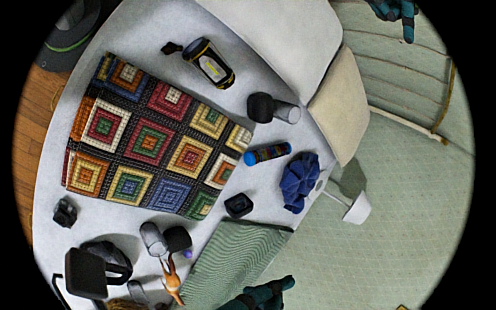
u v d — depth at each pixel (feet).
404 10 0.430
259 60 2.020
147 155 1.632
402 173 3.410
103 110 1.246
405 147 3.505
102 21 2.104
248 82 2.060
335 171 4.426
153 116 1.533
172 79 1.575
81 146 1.217
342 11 2.244
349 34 2.651
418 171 3.167
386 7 0.489
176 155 1.809
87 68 1.085
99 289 0.228
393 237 3.107
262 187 2.886
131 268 1.751
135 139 1.513
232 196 2.580
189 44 1.522
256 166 2.628
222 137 2.011
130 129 1.453
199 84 1.745
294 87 2.157
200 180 2.051
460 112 1.894
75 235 1.425
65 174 1.209
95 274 0.241
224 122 1.972
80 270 0.219
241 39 1.788
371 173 3.877
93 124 1.230
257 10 1.326
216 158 2.051
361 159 4.120
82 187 1.323
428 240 2.545
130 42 1.218
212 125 1.909
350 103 2.689
